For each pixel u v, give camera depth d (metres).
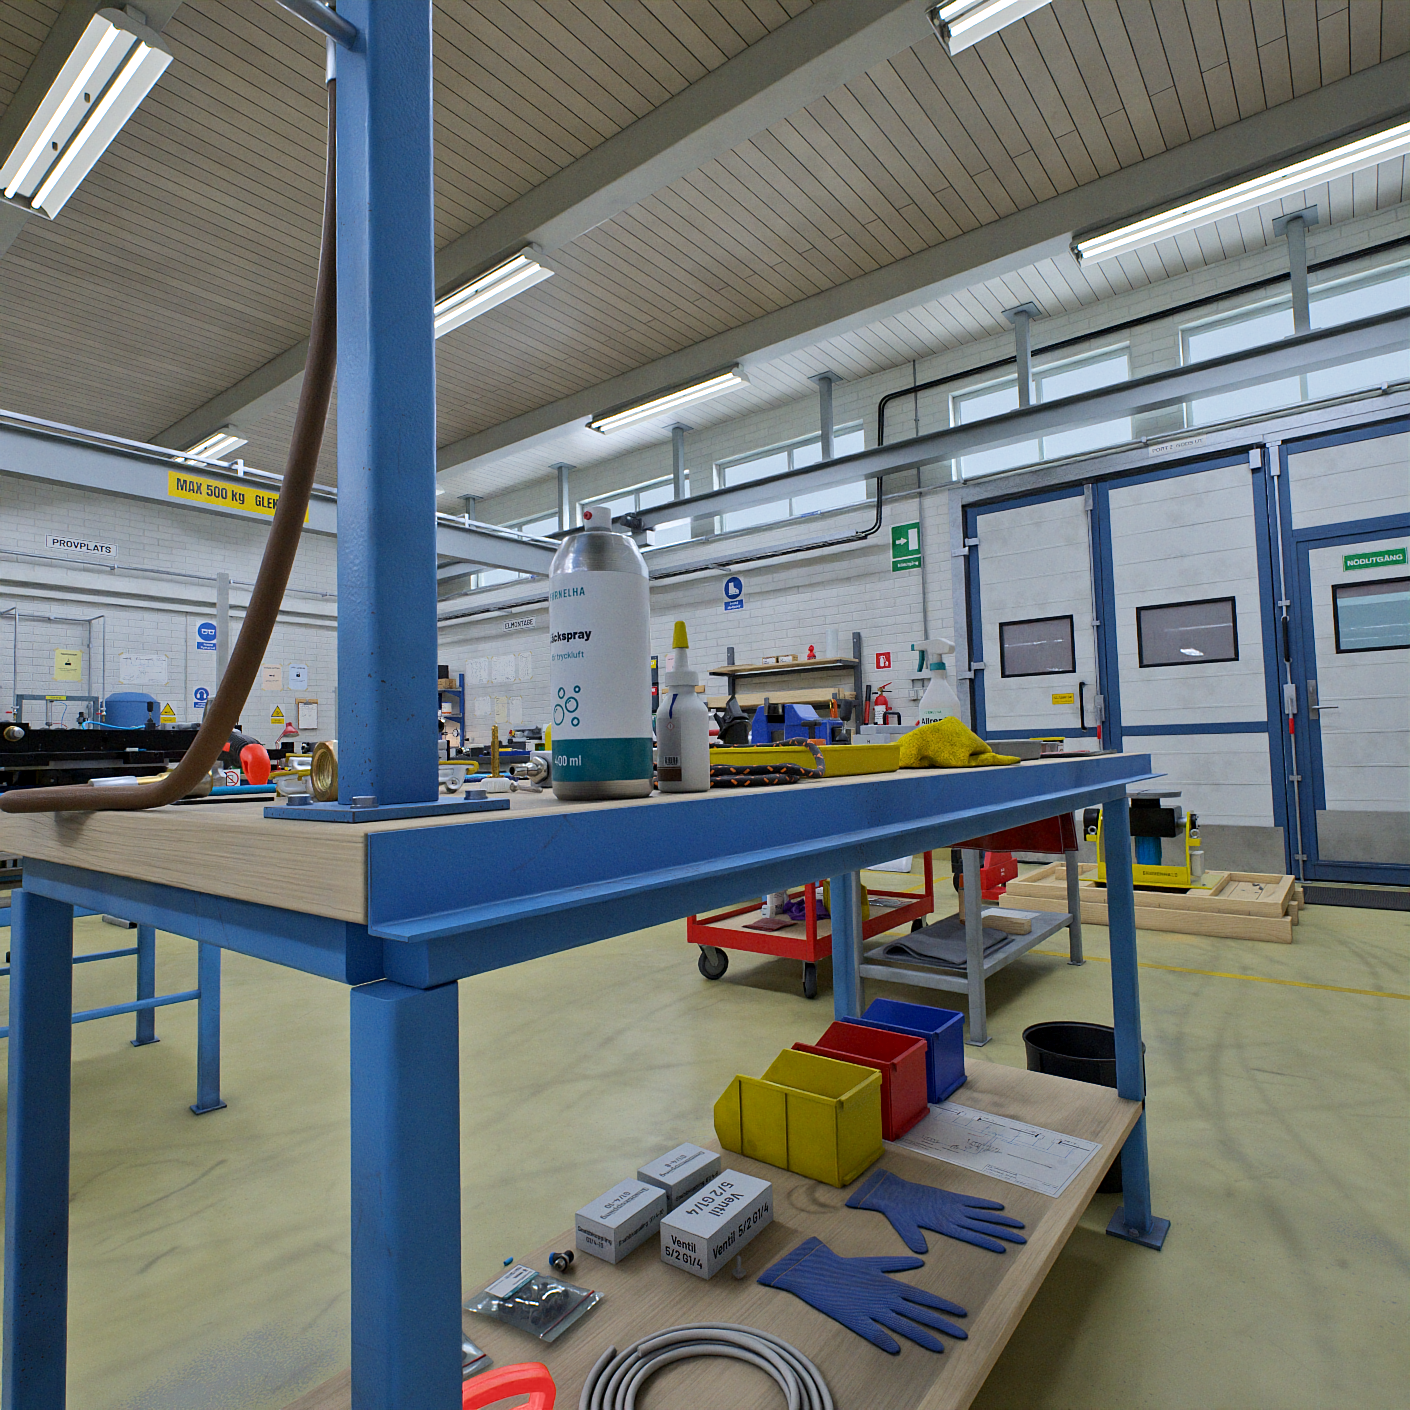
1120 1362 1.223
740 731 1.485
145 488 5.239
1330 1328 1.281
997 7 3.156
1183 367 5.354
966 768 0.943
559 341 6.306
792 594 7.443
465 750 5.862
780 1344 0.927
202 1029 2.198
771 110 3.759
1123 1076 1.556
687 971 3.441
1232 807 5.356
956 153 4.408
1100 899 4.124
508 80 3.851
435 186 4.554
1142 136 4.320
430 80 0.470
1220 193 4.296
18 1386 0.735
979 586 6.405
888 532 6.885
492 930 0.434
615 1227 1.098
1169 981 3.118
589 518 0.546
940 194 4.734
